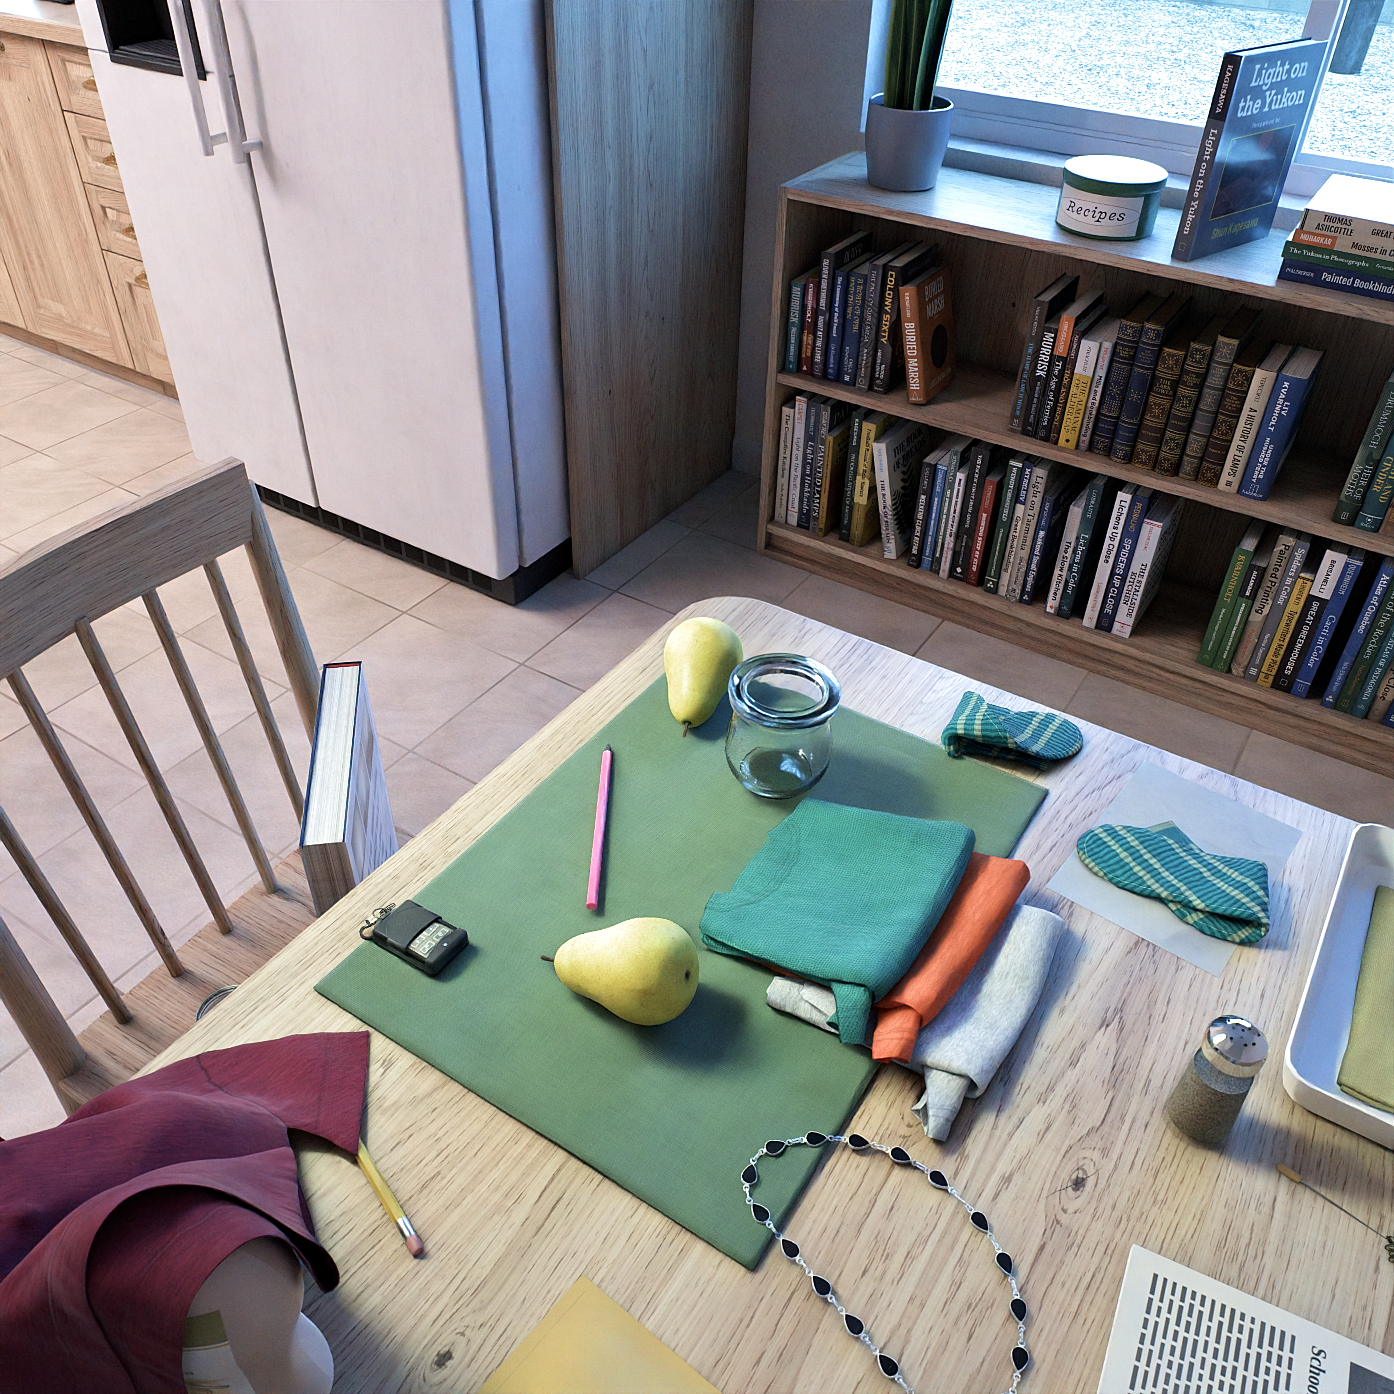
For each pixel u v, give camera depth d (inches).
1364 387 80.33
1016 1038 29.19
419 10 68.59
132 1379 18.67
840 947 30.27
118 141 89.48
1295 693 83.79
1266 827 35.64
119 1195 18.38
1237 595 82.31
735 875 33.67
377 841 41.78
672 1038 29.41
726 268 101.09
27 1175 22.49
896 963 29.49
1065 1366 23.66
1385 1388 23.17
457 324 80.04
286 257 85.93
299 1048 28.71
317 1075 28.11
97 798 78.11
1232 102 67.58
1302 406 76.13
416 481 91.10
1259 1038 25.76
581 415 90.97
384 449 91.20
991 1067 28.28
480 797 36.03
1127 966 31.50
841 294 87.18
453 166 73.20
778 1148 27.00
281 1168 22.24
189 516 41.11
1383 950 31.69
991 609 93.77
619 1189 26.40
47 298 122.24
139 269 110.89
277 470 100.49
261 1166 22.06
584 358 88.69
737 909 32.04
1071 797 36.52
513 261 79.95
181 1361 17.84
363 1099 27.84
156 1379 18.46
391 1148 27.06
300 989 30.42
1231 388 75.47
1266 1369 23.41
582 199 81.93
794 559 101.11
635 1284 24.78
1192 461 79.39
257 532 43.62
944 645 93.14
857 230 89.92
